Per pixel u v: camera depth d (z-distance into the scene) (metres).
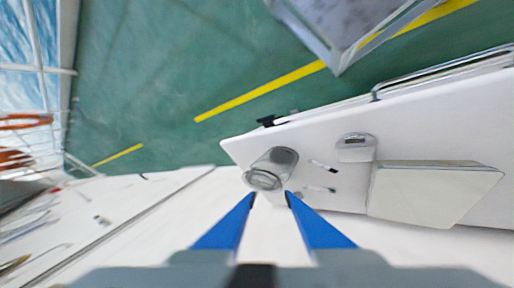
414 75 0.203
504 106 0.182
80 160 5.317
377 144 0.275
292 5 0.267
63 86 1.620
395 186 0.274
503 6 0.400
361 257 0.055
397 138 0.255
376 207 0.333
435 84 0.278
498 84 0.172
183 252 0.061
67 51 1.191
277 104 0.855
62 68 1.355
